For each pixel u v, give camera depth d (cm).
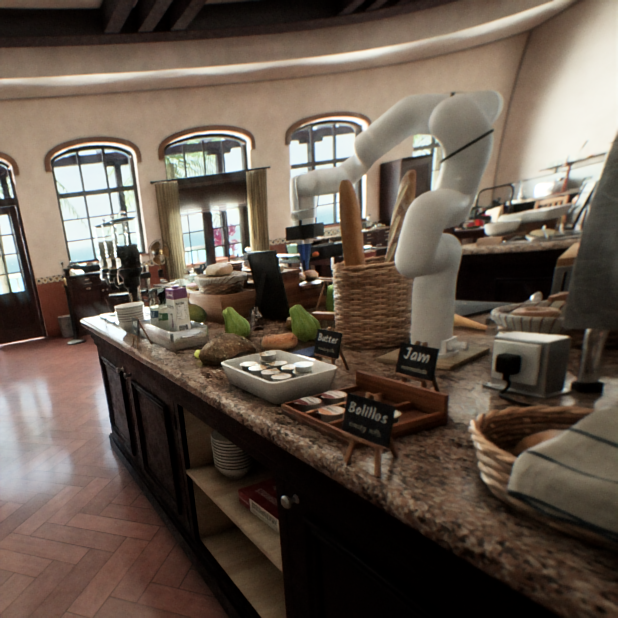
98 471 306.4
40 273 808.3
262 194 880.0
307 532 113.4
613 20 894.3
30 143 758.8
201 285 242.1
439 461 82.7
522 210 964.0
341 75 882.8
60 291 824.7
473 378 116.8
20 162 760.8
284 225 919.6
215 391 134.8
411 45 830.3
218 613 180.3
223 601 179.9
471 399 105.3
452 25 830.1
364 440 81.2
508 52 969.0
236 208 886.6
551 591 56.8
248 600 167.9
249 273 241.7
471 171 115.7
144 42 658.5
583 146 892.0
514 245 343.1
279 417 110.3
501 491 69.6
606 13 900.5
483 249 360.9
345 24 733.6
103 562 218.2
